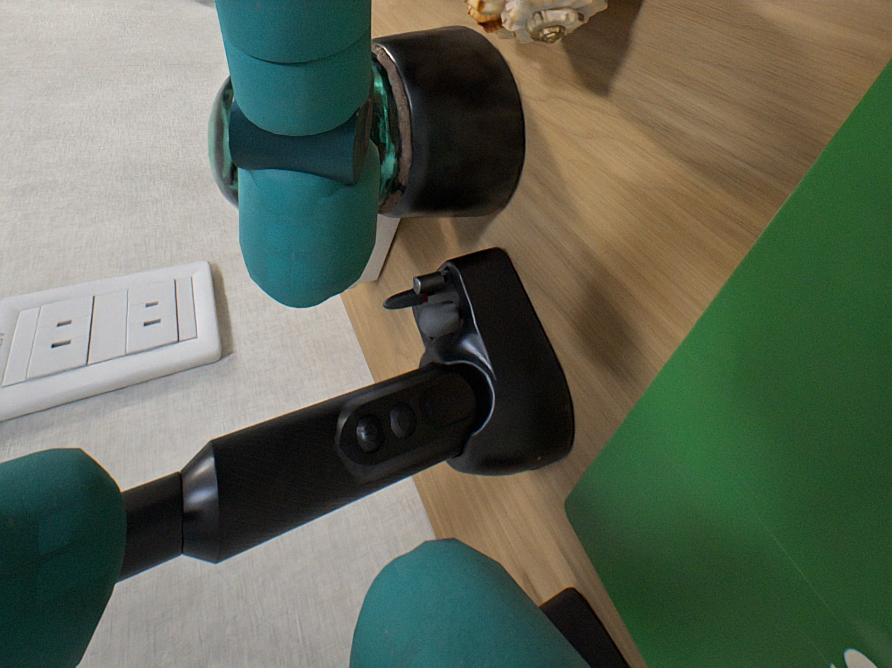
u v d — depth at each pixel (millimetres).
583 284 157
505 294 175
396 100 172
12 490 53
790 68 109
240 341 300
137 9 749
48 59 567
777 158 111
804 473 95
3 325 277
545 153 173
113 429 247
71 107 490
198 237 368
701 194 125
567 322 162
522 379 157
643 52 141
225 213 395
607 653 140
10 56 559
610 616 145
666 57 135
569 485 160
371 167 72
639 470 126
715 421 110
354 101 61
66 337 276
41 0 717
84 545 53
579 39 161
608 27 152
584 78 159
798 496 96
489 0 133
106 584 54
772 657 99
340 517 231
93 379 260
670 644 117
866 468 87
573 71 163
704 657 111
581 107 160
